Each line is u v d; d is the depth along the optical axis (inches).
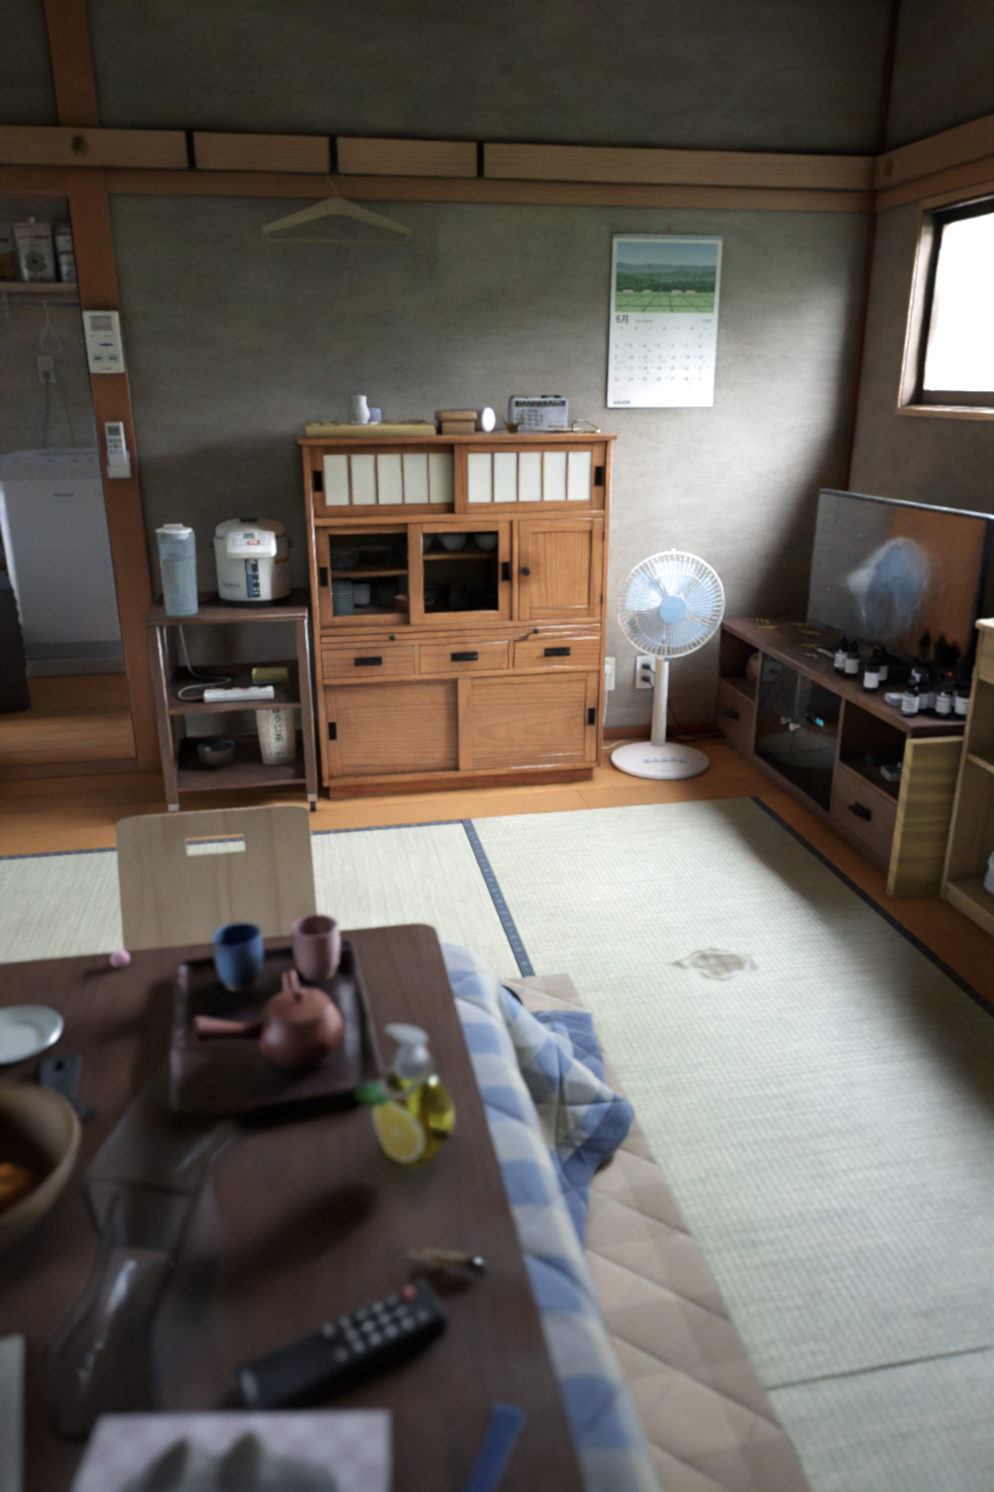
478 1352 36.77
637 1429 36.35
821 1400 52.83
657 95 123.39
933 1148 70.05
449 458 117.66
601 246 127.67
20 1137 45.26
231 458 127.56
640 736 149.79
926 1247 62.09
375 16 115.44
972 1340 56.10
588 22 119.55
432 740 128.29
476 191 122.64
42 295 184.86
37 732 153.08
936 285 124.14
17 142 111.51
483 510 119.46
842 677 115.34
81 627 180.52
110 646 182.40
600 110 122.75
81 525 175.15
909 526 112.48
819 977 90.04
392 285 124.66
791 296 133.98
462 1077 51.24
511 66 119.53
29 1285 39.55
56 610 178.82
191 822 78.89
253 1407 33.91
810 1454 50.19
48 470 171.34
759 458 140.16
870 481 137.66
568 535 122.29
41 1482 32.48
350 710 125.07
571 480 120.37
